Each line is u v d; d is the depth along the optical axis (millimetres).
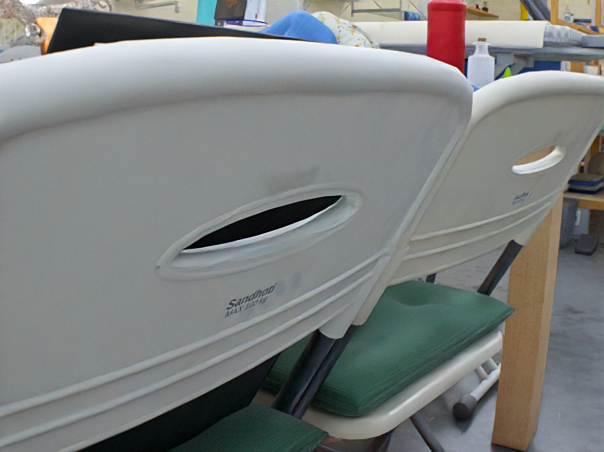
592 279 2739
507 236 764
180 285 297
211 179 266
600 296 2512
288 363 692
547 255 1334
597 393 1692
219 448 514
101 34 287
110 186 227
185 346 336
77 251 234
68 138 201
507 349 1407
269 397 705
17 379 252
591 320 2249
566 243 3294
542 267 1343
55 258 228
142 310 287
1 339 232
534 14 4237
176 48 216
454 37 1342
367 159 368
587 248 3151
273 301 388
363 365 676
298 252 371
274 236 359
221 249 325
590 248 3147
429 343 752
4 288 219
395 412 677
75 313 254
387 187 426
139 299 280
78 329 262
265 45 248
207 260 309
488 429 1525
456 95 416
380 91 327
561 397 1678
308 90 275
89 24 278
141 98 208
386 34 1520
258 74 242
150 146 229
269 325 407
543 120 603
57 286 238
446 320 812
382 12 6360
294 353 706
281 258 358
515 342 1395
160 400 353
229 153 265
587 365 1875
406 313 829
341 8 5778
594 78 654
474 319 835
